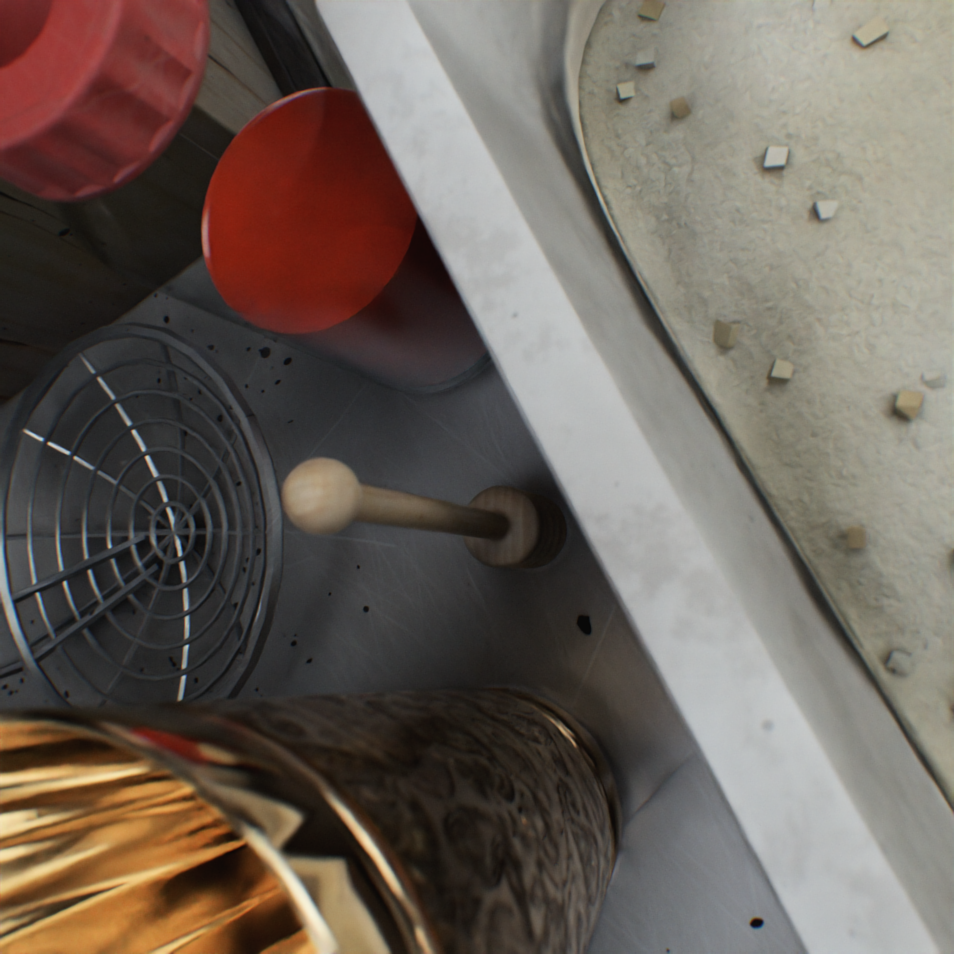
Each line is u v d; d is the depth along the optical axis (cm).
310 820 9.3
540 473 23.6
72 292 34.9
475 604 23.9
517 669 23.3
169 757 9.0
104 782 14.3
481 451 24.3
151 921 16.3
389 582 24.9
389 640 24.8
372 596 25.1
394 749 12.6
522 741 17.3
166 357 25.2
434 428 24.9
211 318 28.2
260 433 22.8
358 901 8.9
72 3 12.0
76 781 13.7
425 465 24.9
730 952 20.7
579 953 15.5
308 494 13.3
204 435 27.9
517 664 23.3
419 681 24.3
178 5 12.5
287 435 26.7
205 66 13.0
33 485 28.6
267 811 8.9
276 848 8.5
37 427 30.5
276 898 19.1
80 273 34.1
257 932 18.3
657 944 21.3
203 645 27.1
